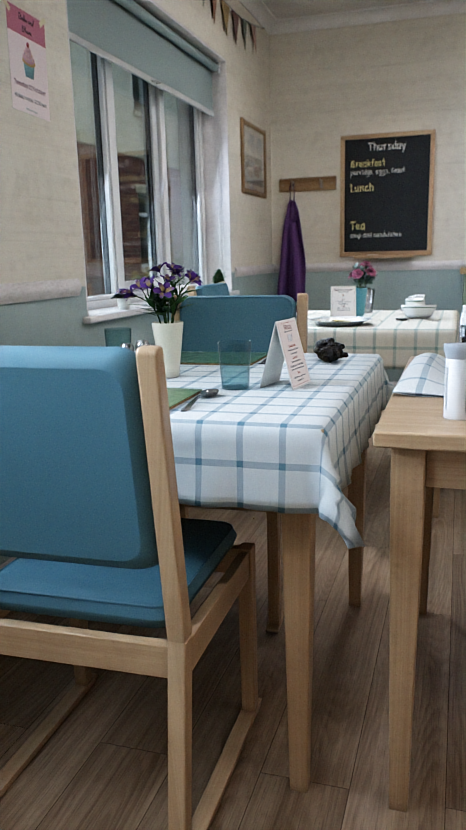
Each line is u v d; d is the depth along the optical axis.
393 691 1.299
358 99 4.810
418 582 1.236
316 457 1.200
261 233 4.905
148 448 1.047
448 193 4.776
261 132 4.737
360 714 1.642
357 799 1.387
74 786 1.442
